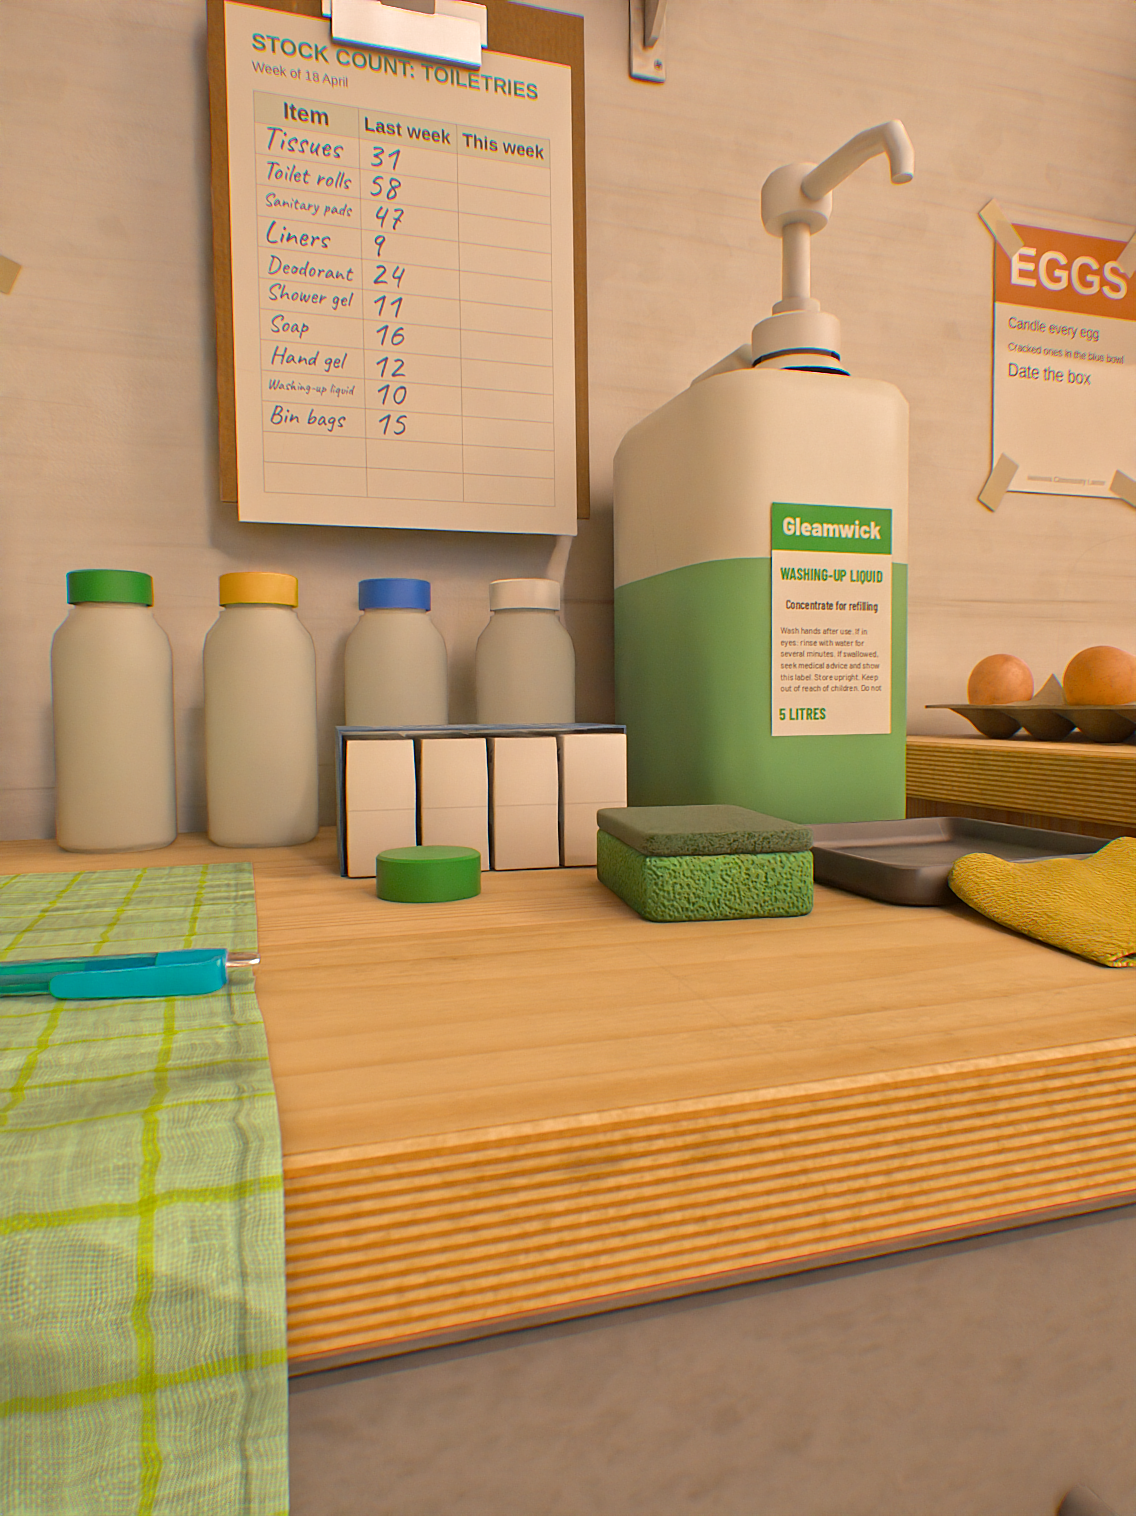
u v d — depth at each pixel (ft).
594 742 1.597
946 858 1.602
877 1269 0.878
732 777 1.775
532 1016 0.851
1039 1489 0.944
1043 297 2.728
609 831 1.386
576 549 2.364
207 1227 0.558
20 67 1.971
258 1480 0.564
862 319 2.568
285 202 1.999
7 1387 0.524
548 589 2.024
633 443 2.068
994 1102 0.740
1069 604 2.810
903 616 1.849
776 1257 0.690
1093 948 1.010
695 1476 0.832
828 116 2.512
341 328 2.042
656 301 2.396
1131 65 2.789
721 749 1.785
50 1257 0.534
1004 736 2.395
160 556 2.089
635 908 1.247
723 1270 0.678
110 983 0.889
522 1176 0.631
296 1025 0.833
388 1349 0.731
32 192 1.987
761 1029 0.812
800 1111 0.690
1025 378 2.723
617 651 2.205
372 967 1.013
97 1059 0.741
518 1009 0.871
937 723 2.695
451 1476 0.767
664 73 2.362
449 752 1.545
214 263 1.966
